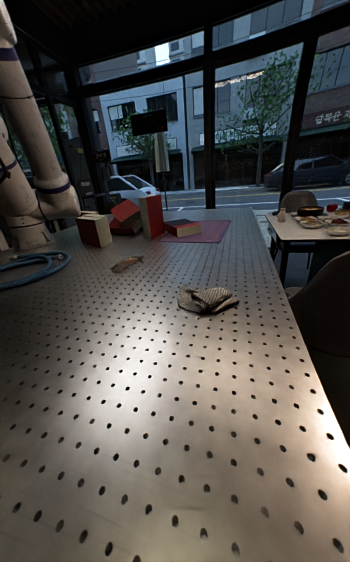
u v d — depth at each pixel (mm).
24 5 2316
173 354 362
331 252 1614
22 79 748
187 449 241
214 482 209
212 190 3025
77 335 425
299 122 2467
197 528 186
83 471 227
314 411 258
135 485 212
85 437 255
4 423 282
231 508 194
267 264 647
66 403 296
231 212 1489
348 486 203
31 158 899
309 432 239
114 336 412
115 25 2552
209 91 2552
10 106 768
